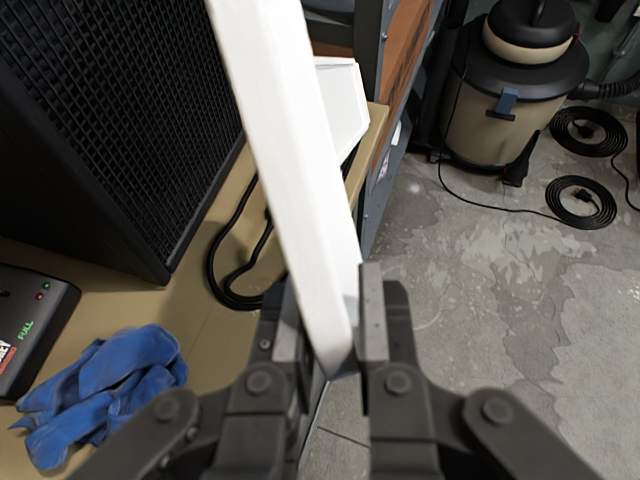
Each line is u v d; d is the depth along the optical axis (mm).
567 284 1407
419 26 1013
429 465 75
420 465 75
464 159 1591
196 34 397
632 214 1539
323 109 125
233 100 501
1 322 400
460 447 82
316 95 123
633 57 1653
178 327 437
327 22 563
